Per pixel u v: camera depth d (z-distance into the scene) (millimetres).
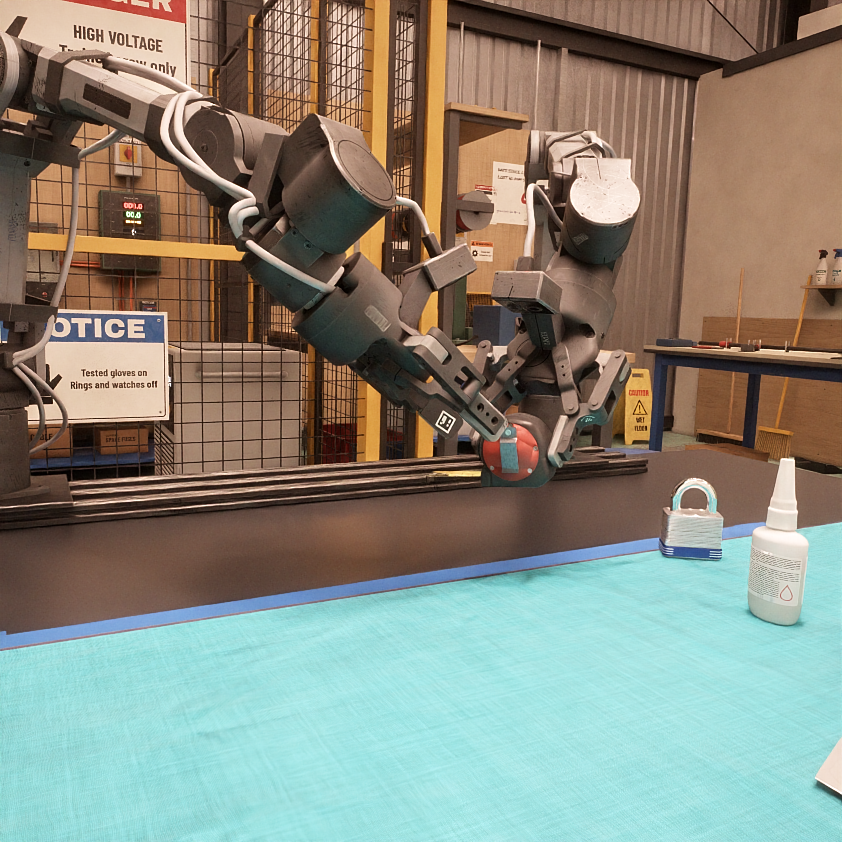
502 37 5843
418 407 641
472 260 598
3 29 1619
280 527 791
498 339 2584
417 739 404
